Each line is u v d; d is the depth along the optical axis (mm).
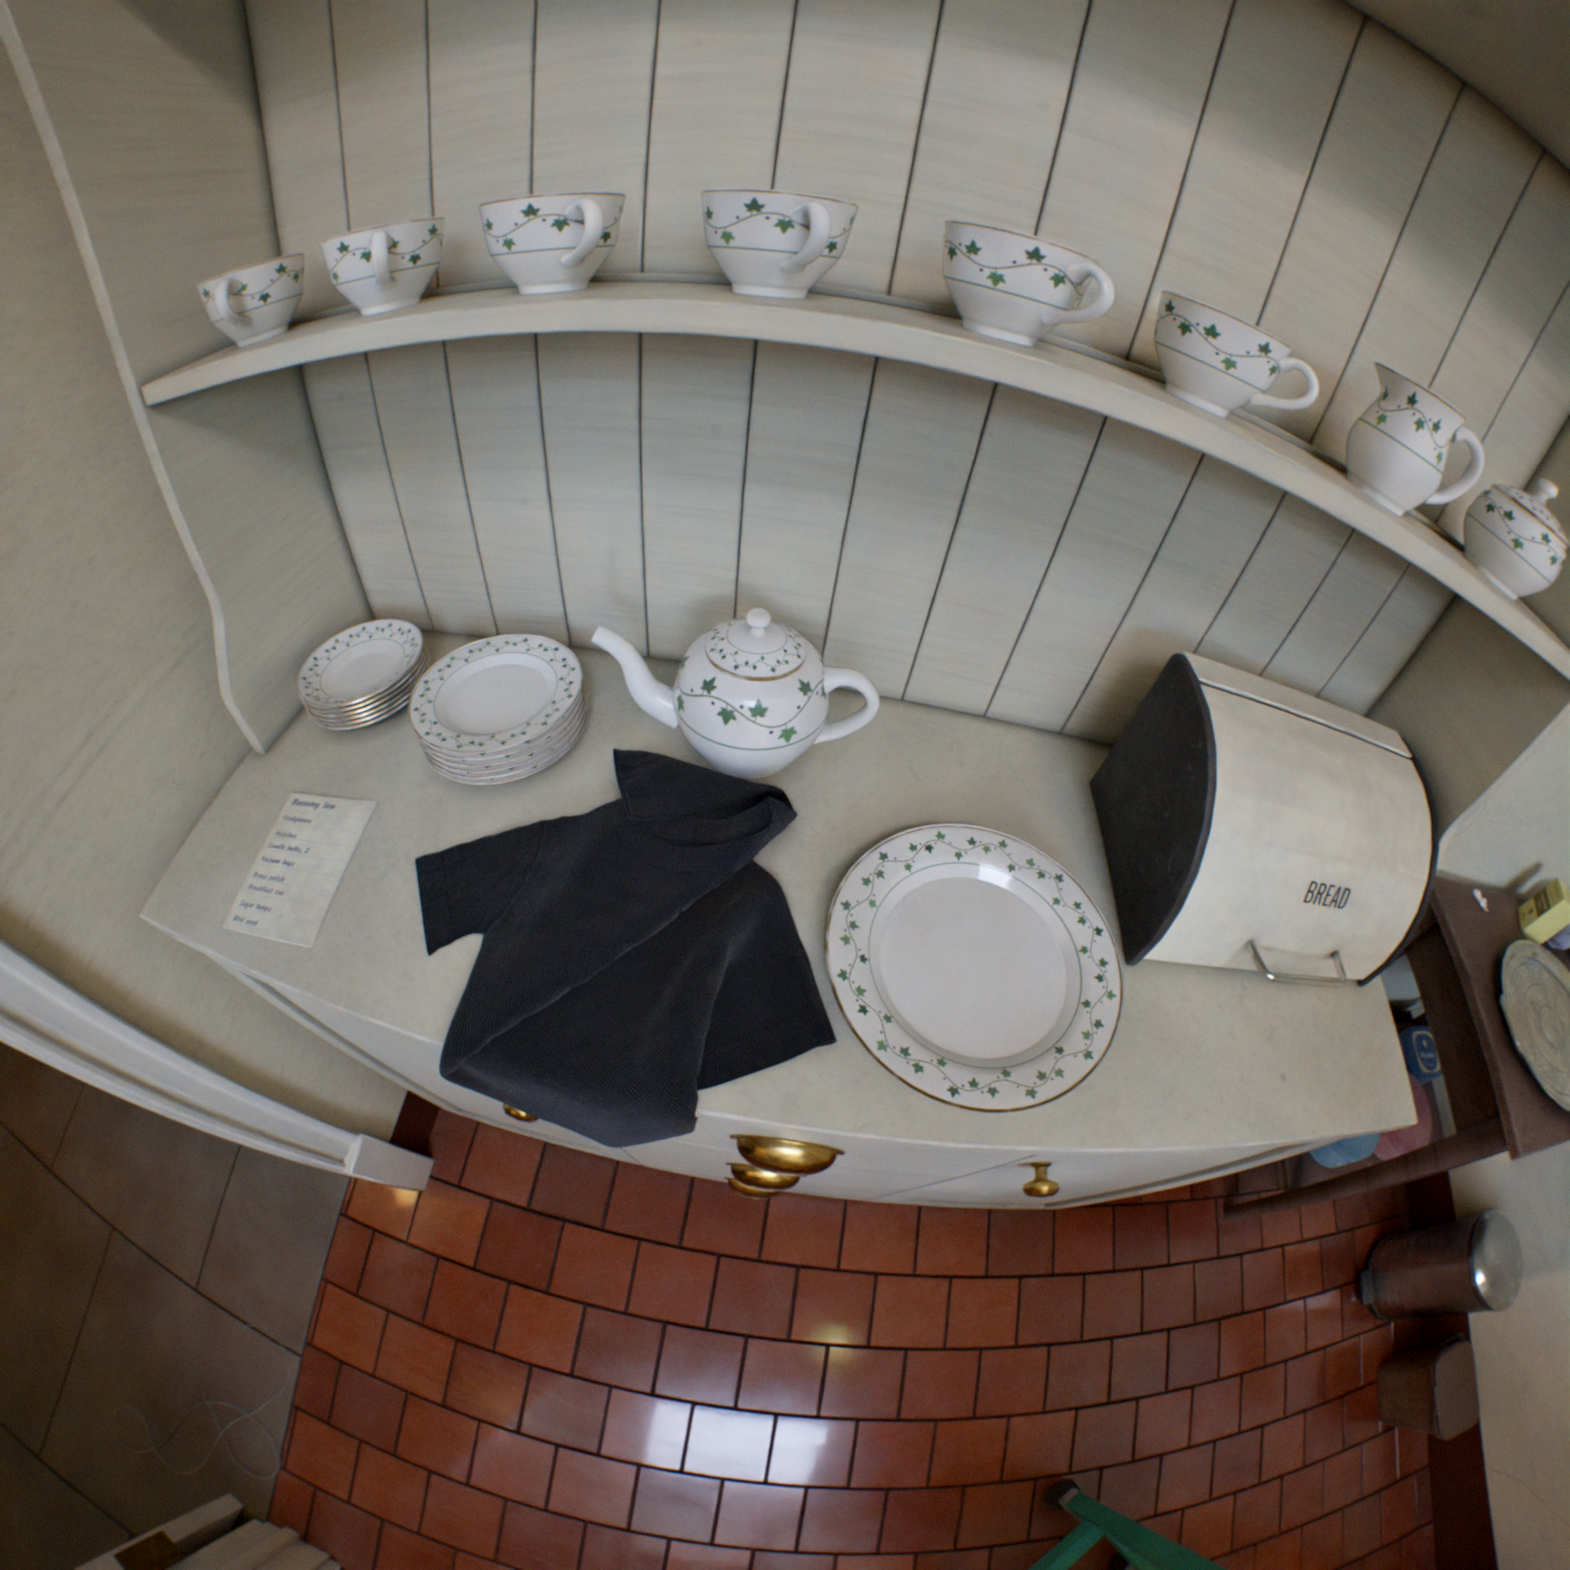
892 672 605
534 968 385
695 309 230
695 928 434
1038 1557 549
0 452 158
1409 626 425
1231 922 415
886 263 319
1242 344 217
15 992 227
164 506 327
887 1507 644
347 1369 659
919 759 580
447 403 419
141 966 379
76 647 276
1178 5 125
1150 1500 604
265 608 446
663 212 299
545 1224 944
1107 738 626
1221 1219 1022
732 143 257
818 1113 365
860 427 420
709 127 247
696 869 455
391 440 445
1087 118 206
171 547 351
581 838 464
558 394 416
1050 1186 447
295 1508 429
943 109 223
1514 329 184
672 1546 562
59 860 283
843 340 236
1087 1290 936
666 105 233
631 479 475
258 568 422
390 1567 412
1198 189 222
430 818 471
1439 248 175
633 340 379
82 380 198
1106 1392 786
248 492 379
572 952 399
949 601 532
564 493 489
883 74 208
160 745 391
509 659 538
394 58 174
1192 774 409
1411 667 450
